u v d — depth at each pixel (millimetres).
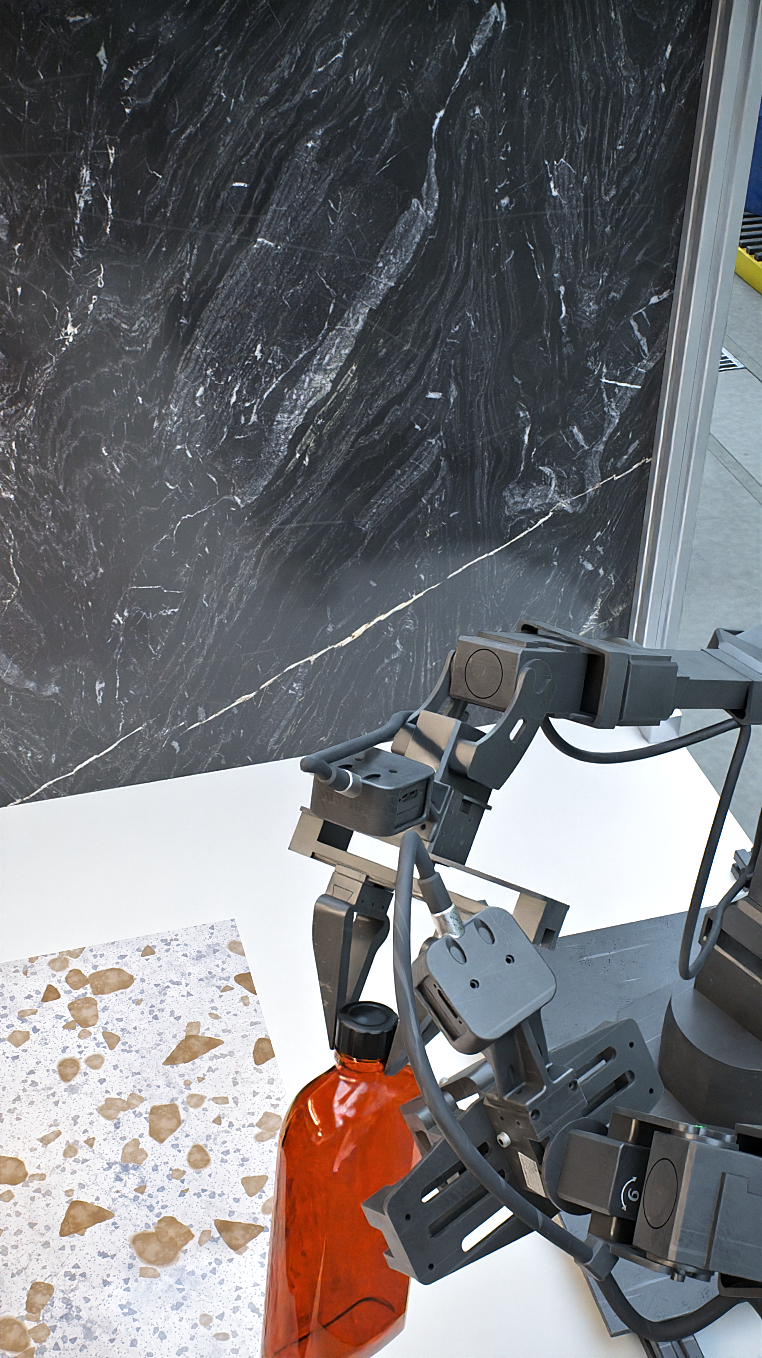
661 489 1605
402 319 1447
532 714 823
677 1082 1290
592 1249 621
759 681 981
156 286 1364
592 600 1705
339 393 1474
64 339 1369
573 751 965
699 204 1432
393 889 821
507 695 821
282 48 1277
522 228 1428
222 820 1634
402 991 595
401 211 1386
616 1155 634
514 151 1383
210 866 1578
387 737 783
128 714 1621
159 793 1666
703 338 1514
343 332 1438
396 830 739
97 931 1505
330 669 1661
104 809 1645
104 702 1604
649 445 1607
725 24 1337
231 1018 1419
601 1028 720
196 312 1388
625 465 1613
